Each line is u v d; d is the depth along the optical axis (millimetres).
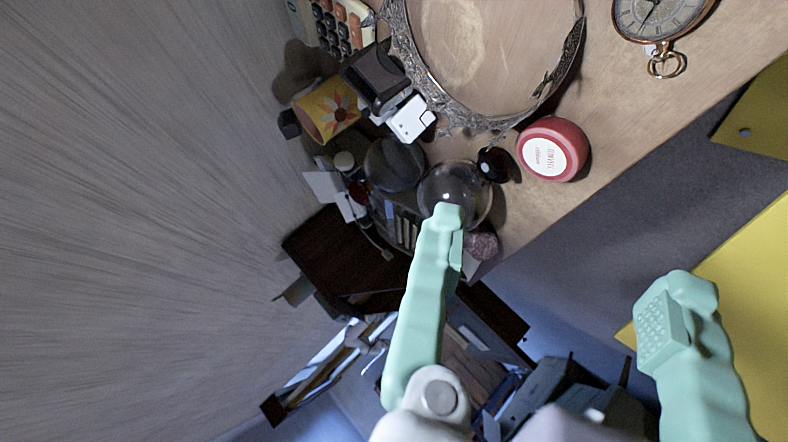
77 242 470
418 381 81
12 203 377
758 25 139
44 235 429
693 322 107
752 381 349
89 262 508
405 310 104
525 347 3266
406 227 619
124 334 695
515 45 236
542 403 2204
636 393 2032
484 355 1179
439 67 317
